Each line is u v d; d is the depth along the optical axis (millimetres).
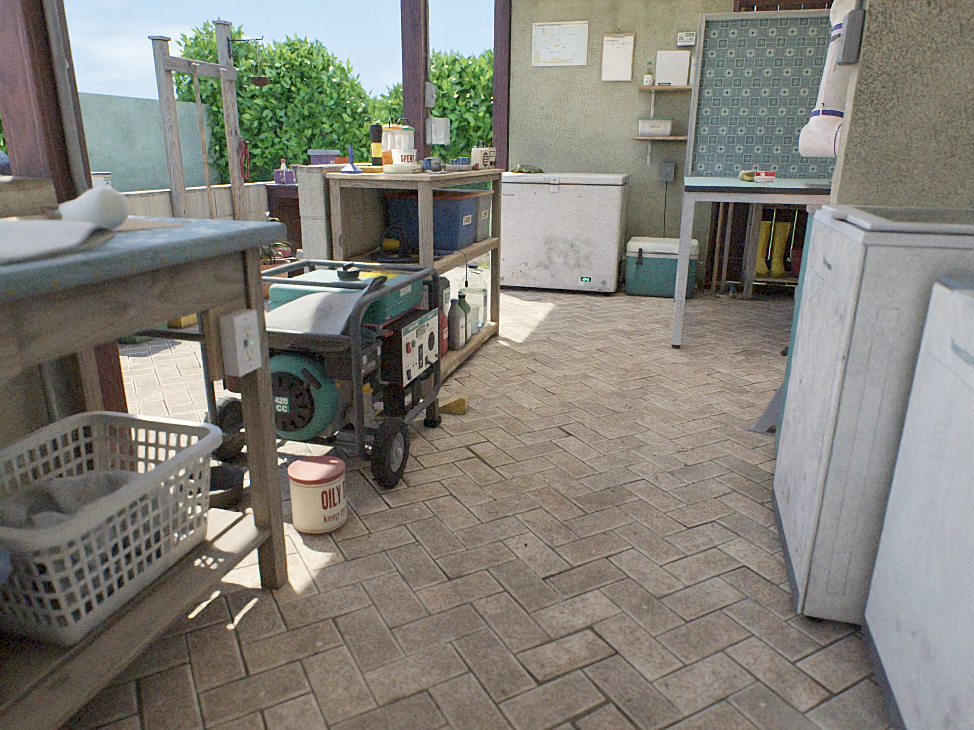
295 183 5331
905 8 1665
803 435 1658
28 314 966
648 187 5306
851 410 1391
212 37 15543
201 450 1428
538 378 3228
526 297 5002
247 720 1288
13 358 930
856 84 1738
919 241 1274
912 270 1289
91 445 1695
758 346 3799
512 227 5056
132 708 1312
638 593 1669
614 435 2591
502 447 2479
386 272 2570
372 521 1976
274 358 2122
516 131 5454
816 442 1508
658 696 1355
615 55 5087
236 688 1363
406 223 3281
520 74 5321
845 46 1731
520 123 5428
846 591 1503
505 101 5389
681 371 3352
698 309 4670
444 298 3811
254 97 15358
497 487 2185
